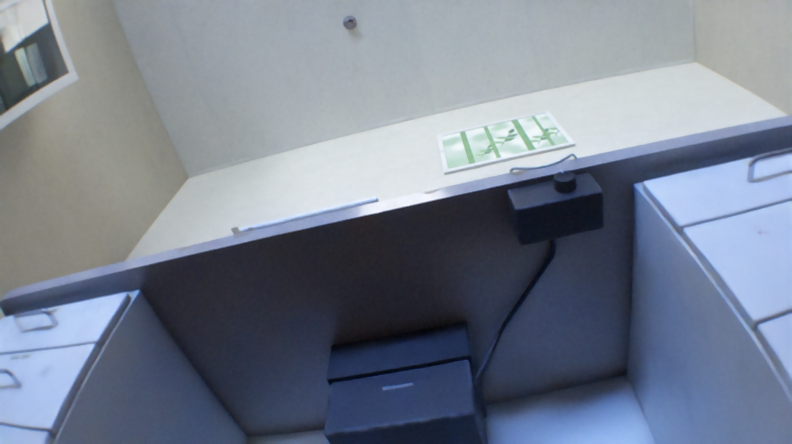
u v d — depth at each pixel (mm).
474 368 685
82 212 1849
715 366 444
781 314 355
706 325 456
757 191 497
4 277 1344
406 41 2419
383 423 610
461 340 696
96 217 1937
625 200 620
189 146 2699
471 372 654
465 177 1927
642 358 702
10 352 601
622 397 773
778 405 318
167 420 673
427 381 653
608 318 734
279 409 844
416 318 724
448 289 695
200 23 2328
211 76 2485
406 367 680
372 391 660
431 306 711
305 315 719
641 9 2308
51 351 575
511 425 790
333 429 619
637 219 619
